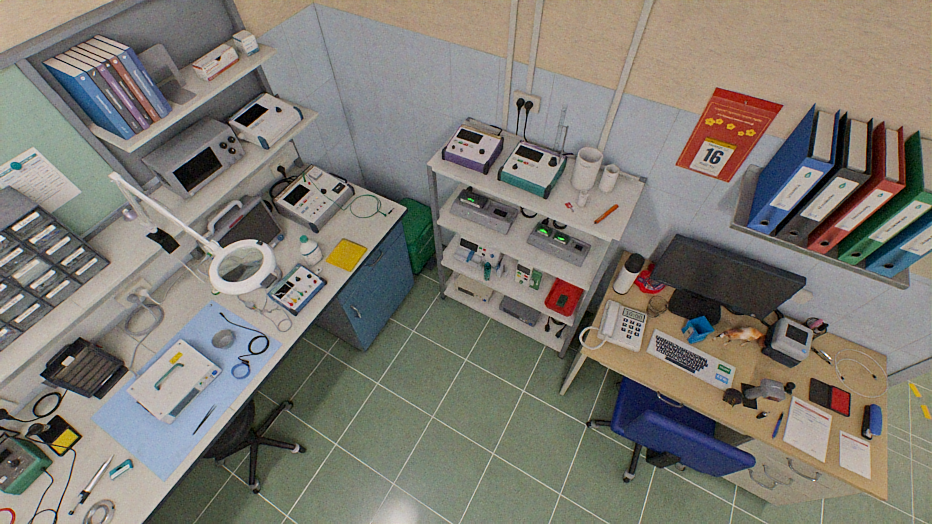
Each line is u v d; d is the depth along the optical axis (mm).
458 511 2218
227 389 1704
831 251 1392
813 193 1279
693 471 2307
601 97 1706
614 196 1802
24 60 1251
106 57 1306
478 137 1922
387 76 2231
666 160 1763
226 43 1786
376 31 2048
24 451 1505
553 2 1535
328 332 2819
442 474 2320
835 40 1217
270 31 1974
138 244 1584
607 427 2445
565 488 2271
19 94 1283
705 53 1408
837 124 1277
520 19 1644
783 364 1828
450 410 2515
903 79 1204
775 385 1648
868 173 1166
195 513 2234
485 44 1800
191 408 1663
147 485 1512
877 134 1282
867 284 1710
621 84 1611
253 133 1839
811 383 1829
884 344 1875
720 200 1771
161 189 1747
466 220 2244
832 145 1244
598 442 2400
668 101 1584
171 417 1610
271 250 1262
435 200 2120
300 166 2430
